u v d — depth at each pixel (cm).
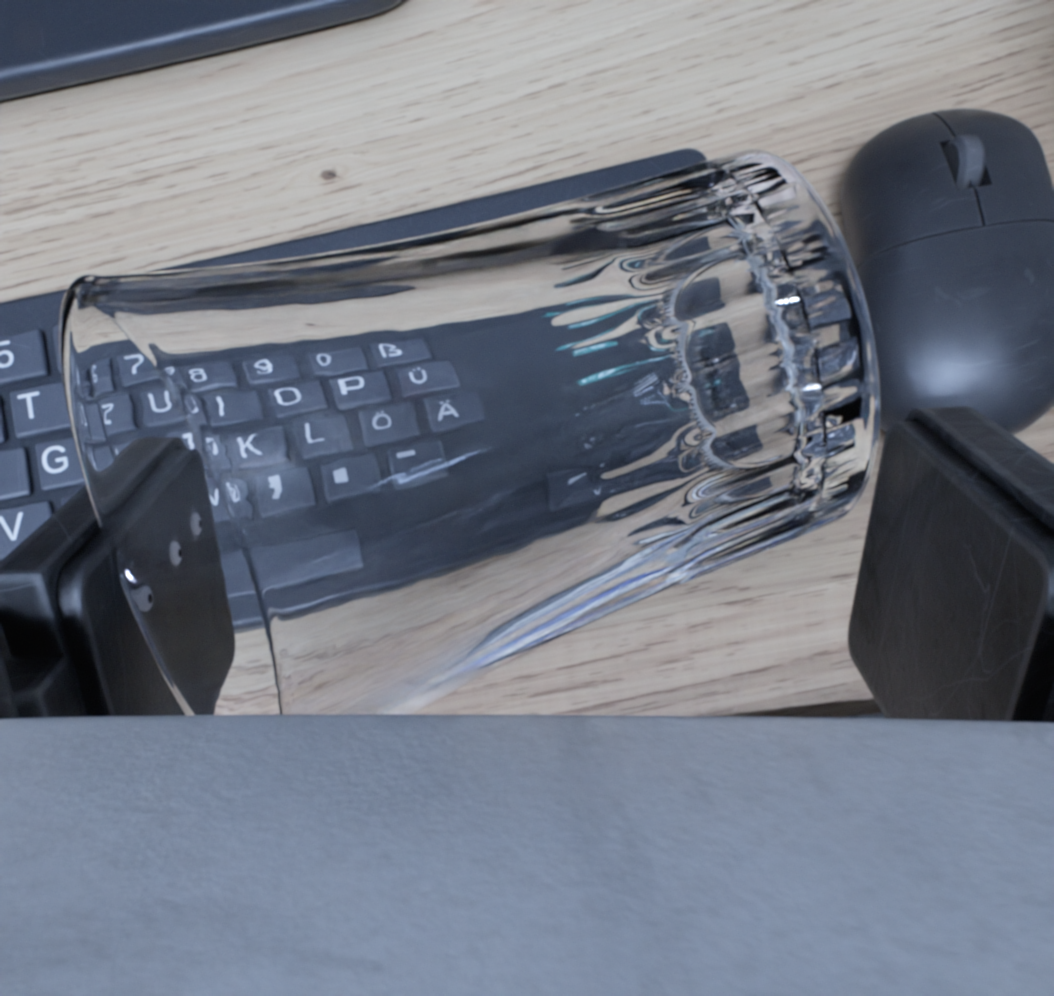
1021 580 7.7
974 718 8.5
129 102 35.3
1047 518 7.7
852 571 30.8
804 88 33.2
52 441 31.7
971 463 9.0
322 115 34.6
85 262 34.6
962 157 28.7
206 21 33.8
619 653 31.0
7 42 34.3
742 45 33.7
